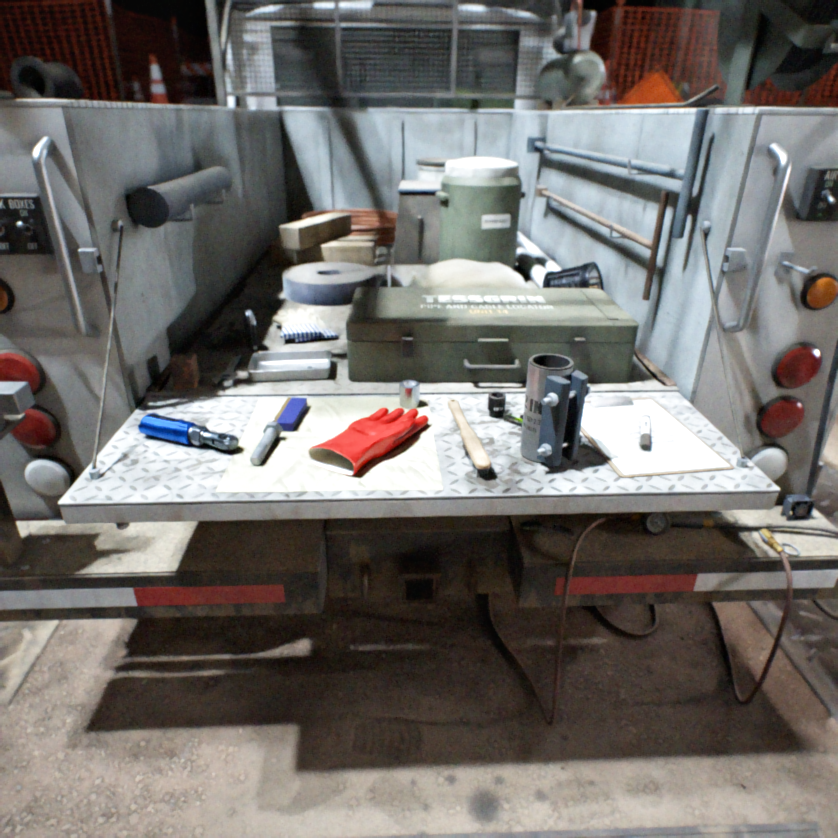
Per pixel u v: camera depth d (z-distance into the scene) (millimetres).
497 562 1471
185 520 1032
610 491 1050
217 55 3079
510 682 1710
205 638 1845
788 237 1243
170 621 1905
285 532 1407
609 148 1879
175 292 1609
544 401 1029
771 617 1937
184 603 1320
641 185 1648
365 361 1439
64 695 1659
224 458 1139
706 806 1407
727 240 1240
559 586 1349
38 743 1533
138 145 1380
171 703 1641
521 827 1363
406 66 3159
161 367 1502
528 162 2944
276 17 3136
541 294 1632
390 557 1449
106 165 1220
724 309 1306
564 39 2751
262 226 2753
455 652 1804
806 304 1300
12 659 1759
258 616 1927
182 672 1732
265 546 1361
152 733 1561
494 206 2157
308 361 1573
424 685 1698
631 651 1813
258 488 1046
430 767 1485
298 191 3428
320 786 1441
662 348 1535
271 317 1926
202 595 1313
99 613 1323
